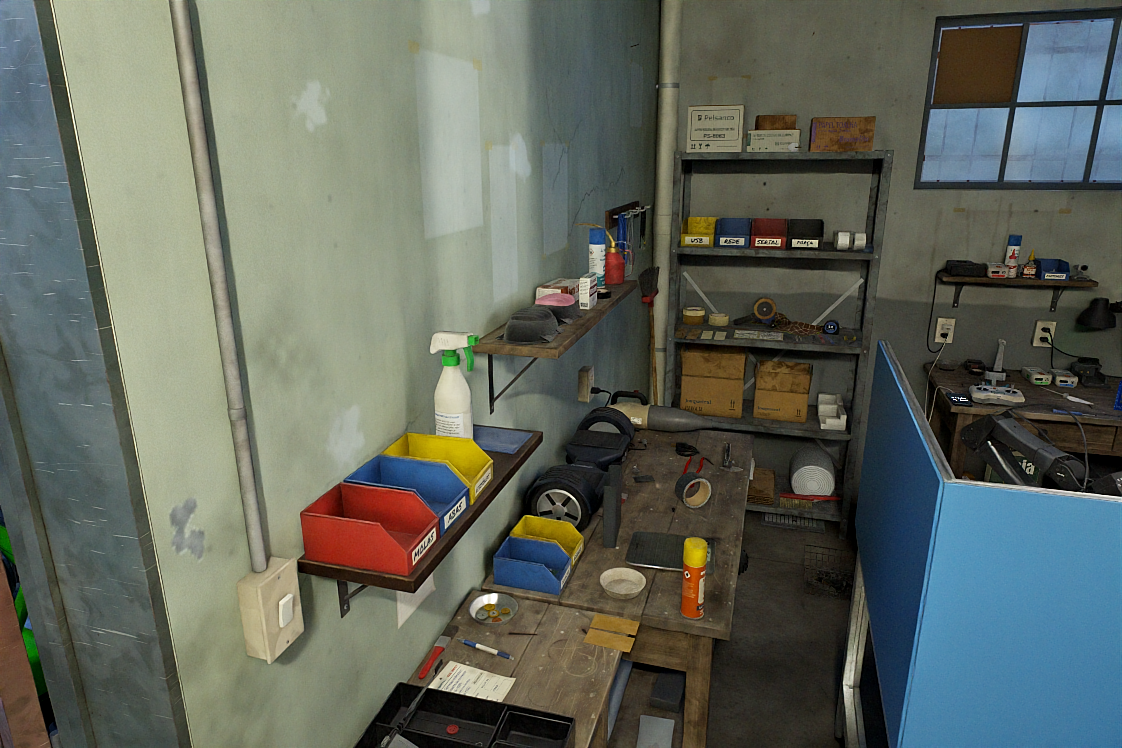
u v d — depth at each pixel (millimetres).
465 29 1447
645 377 3886
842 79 3316
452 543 1117
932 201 3346
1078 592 1115
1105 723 1158
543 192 1996
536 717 1256
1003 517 1117
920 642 1214
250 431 936
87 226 695
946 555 1160
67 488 794
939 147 4573
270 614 944
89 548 811
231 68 855
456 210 1474
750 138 3248
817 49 3312
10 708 888
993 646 1178
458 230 1491
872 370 3634
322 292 1061
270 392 968
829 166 3433
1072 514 1086
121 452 753
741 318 3643
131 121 731
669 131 3499
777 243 3257
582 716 1320
